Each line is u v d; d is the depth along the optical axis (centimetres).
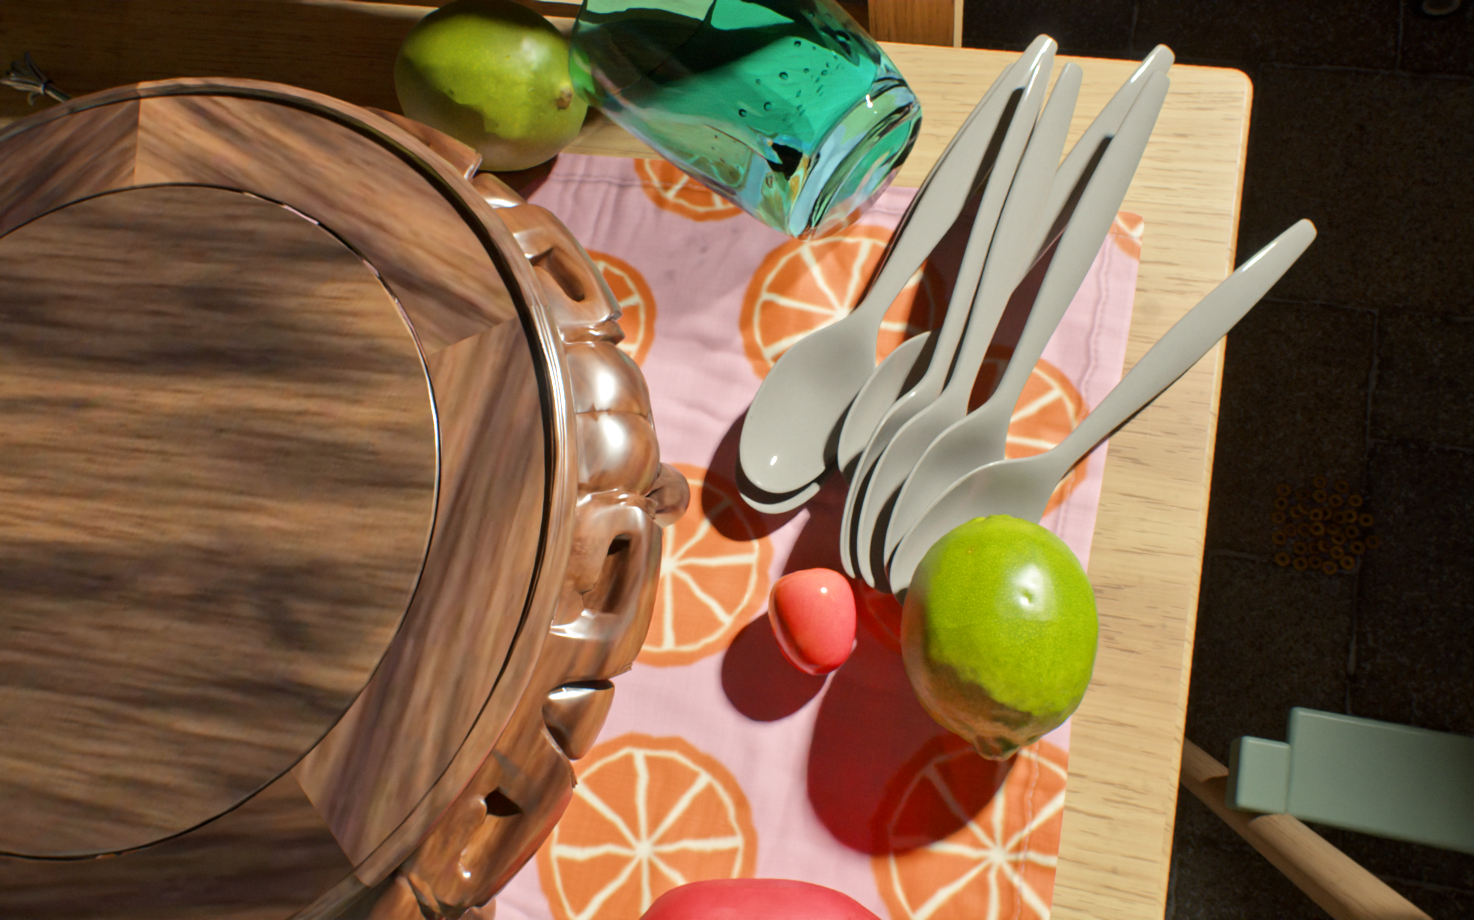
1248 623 110.2
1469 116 119.8
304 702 28.3
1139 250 42.4
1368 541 110.1
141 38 51.9
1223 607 110.9
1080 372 41.6
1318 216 119.4
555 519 28.4
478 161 34.8
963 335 41.0
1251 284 41.0
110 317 32.0
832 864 38.5
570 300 32.7
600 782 40.3
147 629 29.4
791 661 38.7
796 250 44.4
